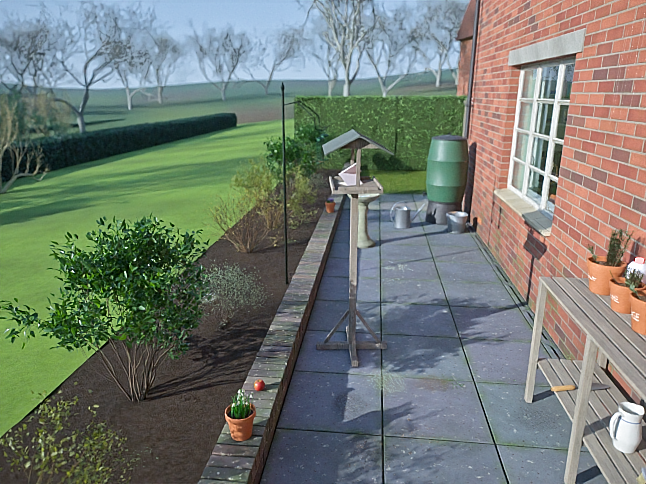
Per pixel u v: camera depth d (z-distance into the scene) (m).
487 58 6.433
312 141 10.593
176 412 2.939
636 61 2.727
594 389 2.659
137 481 2.426
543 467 2.520
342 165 12.012
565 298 2.553
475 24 6.892
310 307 4.245
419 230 6.777
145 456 2.598
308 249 5.383
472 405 3.006
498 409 2.971
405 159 11.849
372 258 5.637
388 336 3.846
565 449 2.654
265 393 2.814
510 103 5.367
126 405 2.997
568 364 2.929
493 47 6.119
